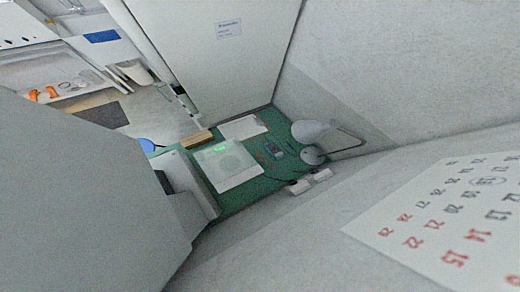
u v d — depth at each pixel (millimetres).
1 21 1058
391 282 122
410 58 352
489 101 298
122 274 174
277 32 505
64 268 137
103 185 232
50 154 193
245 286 198
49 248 137
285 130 960
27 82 1743
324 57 527
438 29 295
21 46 1226
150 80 2079
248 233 385
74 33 1470
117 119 1825
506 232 116
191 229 440
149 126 1805
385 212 207
